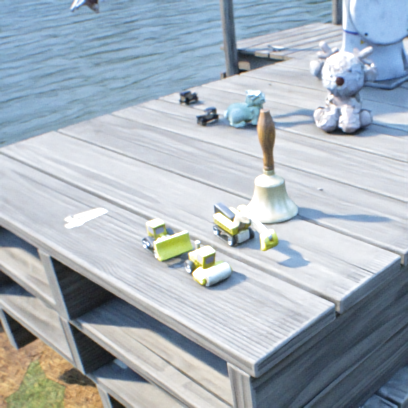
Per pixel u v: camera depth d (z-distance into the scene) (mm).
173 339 897
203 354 866
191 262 756
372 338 840
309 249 814
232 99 1434
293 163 1077
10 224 920
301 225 873
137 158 1128
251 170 1054
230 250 818
